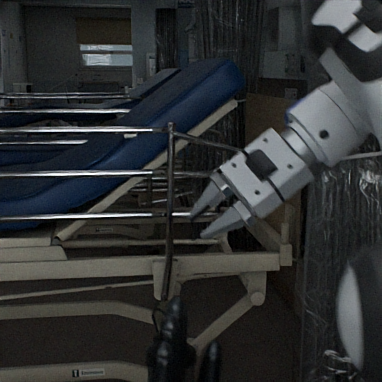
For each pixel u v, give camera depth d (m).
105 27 16.317
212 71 2.408
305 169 0.875
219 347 0.860
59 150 4.674
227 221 0.888
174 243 2.938
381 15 0.680
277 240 2.614
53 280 4.791
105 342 3.719
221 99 2.423
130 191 4.704
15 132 2.289
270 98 2.900
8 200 2.392
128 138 2.407
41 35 16.201
